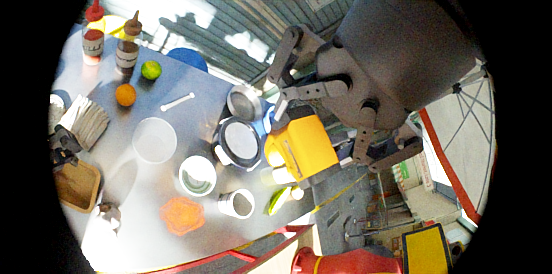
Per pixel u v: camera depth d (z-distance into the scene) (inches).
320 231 95.71
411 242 11.56
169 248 8.50
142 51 11.96
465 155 25.66
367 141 4.11
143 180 9.32
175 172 11.89
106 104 8.14
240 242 13.81
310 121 5.97
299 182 5.89
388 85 2.15
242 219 15.36
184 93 15.39
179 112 14.23
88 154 6.07
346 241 125.58
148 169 10.00
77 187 4.55
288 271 16.35
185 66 16.49
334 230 113.69
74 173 4.63
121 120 9.11
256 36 57.18
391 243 161.95
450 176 32.13
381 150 4.97
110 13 25.09
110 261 4.31
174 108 13.88
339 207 139.32
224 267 39.81
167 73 14.18
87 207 4.45
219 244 12.03
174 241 9.13
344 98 4.03
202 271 33.76
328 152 5.59
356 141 4.40
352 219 163.42
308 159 5.32
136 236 6.97
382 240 173.74
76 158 4.04
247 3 42.49
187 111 15.06
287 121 6.10
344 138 38.52
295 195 23.50
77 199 4.22
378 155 4.88
